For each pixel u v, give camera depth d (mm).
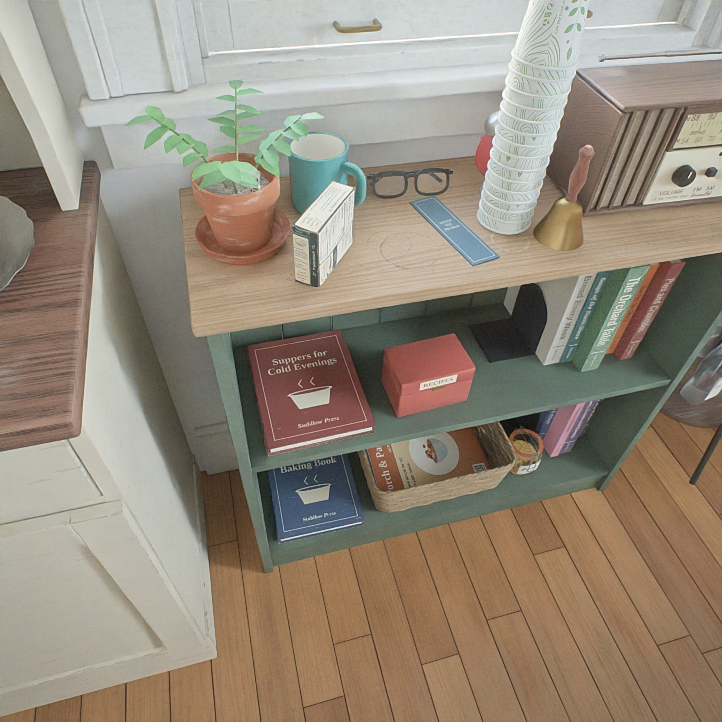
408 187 889
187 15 711
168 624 934
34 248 661
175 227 921
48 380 528
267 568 1249
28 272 632
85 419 577
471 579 1273
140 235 915
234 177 586
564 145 852
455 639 1187
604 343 1065
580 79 792
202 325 670
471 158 958
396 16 820
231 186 725
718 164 823
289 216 826
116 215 879
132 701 1094
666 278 986
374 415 1031
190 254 758
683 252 806
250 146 838
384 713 1092
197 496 1296
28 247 643
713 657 1177
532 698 1117
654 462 1498
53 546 673
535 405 1058
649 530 1366
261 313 685
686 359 1067
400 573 1278
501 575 1281
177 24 715
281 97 770
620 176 802
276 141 678
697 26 912
